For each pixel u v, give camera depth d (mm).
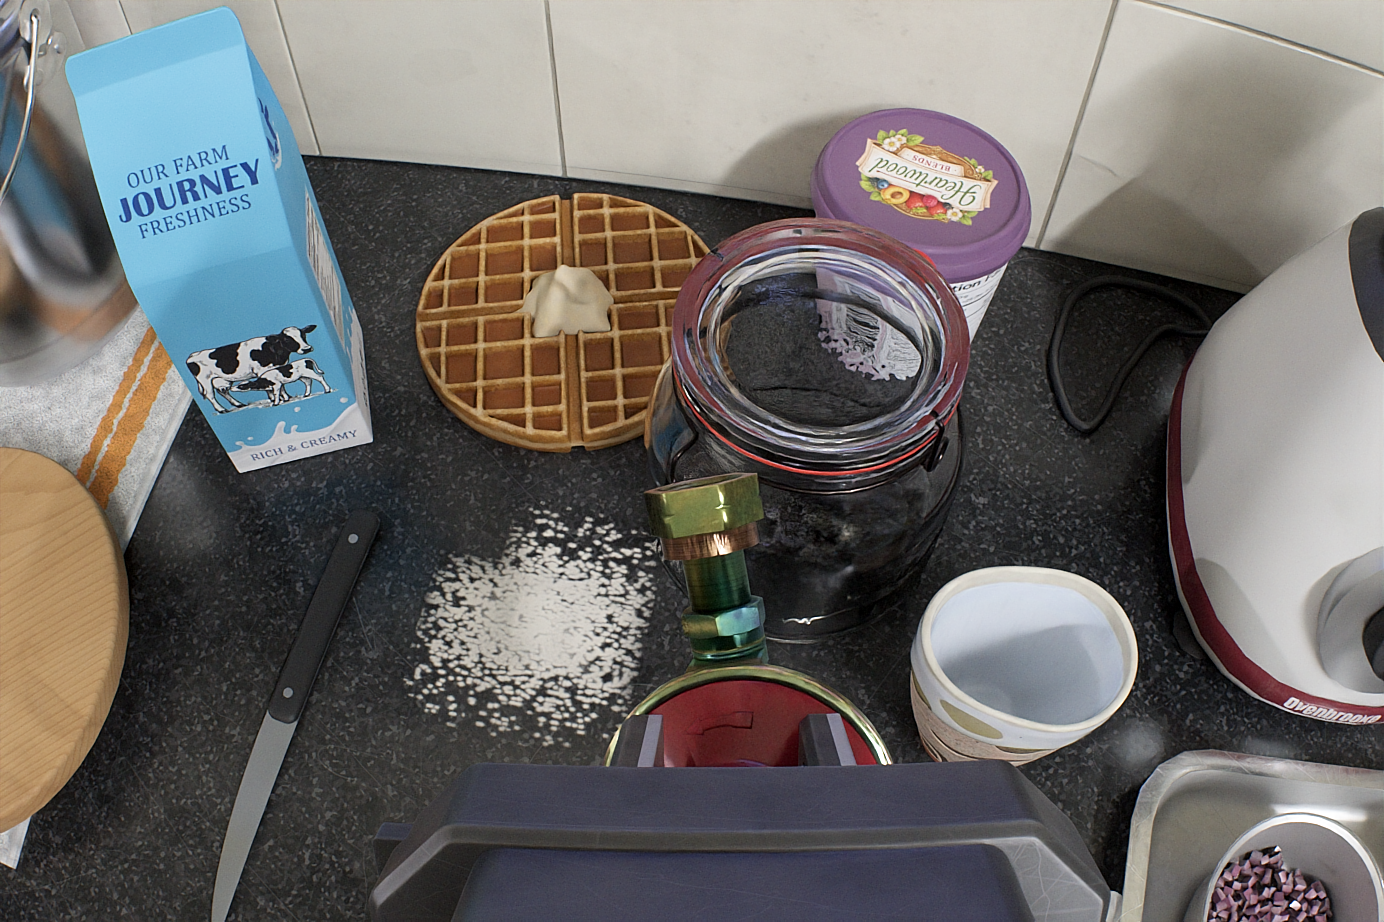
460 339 606
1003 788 168
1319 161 540
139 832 467
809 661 523
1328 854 432
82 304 570
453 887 159
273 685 511
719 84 599
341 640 525
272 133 445
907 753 499
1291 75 497
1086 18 507
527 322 605
